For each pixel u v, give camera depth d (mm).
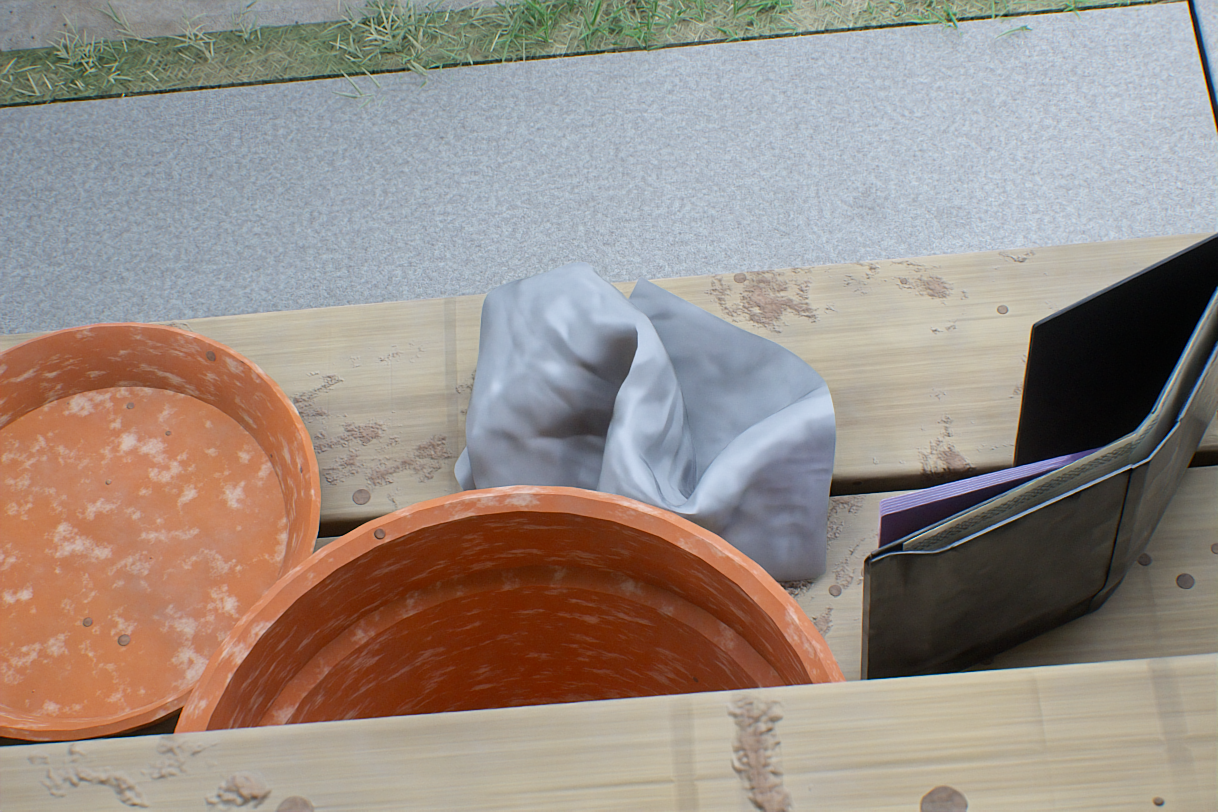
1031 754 293
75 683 792
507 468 797
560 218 1944
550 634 674
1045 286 851
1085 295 848
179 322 875
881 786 293
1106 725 294
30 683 793
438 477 831
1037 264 857
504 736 301
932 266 860
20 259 1968
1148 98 1958
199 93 2046
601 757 298
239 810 298
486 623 669
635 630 663
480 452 796
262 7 2094
